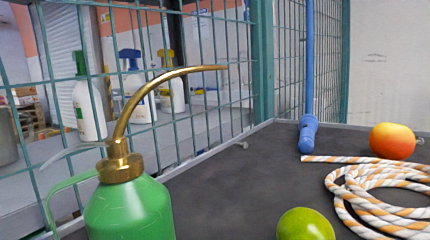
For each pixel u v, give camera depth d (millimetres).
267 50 725
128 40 3254
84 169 453
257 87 744
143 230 200
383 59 1667
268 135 616
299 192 352
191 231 287
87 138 615
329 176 367
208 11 2419
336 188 315
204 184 394
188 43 2664
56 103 315
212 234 280
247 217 306
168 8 1004
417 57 1544
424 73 1542
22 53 5782
